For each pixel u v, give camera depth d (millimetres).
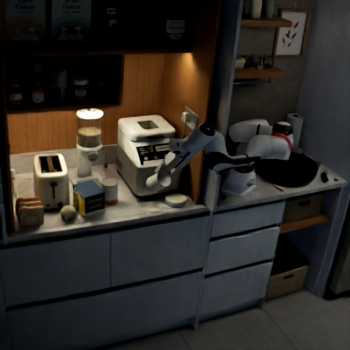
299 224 2961
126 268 2434
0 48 1799
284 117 3327
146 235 2410
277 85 3195
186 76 2499
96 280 2378
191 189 2552
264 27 2979
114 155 2822
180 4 2498
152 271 2520
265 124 2659
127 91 2721
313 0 3068
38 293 2251
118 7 2424
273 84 3177
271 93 3198
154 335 2785
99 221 2278
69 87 2439
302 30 3104
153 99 2813
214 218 2570
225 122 2273
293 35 3087
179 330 2847
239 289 2889
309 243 3279
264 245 2833
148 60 2707
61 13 2148
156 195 2520
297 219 2985
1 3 1733
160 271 2545
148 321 2653
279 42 3059
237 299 2919
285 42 3080
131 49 2267
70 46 2216
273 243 2862
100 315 2478
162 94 2811
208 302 2811
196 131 2046
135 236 2381
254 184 2755
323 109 3091
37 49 2117
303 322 3001
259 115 3222
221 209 2540
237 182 2647
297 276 3203
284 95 3254
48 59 2328
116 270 2410
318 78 3111
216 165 2050
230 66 2182
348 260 3066
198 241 2582
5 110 1892
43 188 2248
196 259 2628
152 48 2324
